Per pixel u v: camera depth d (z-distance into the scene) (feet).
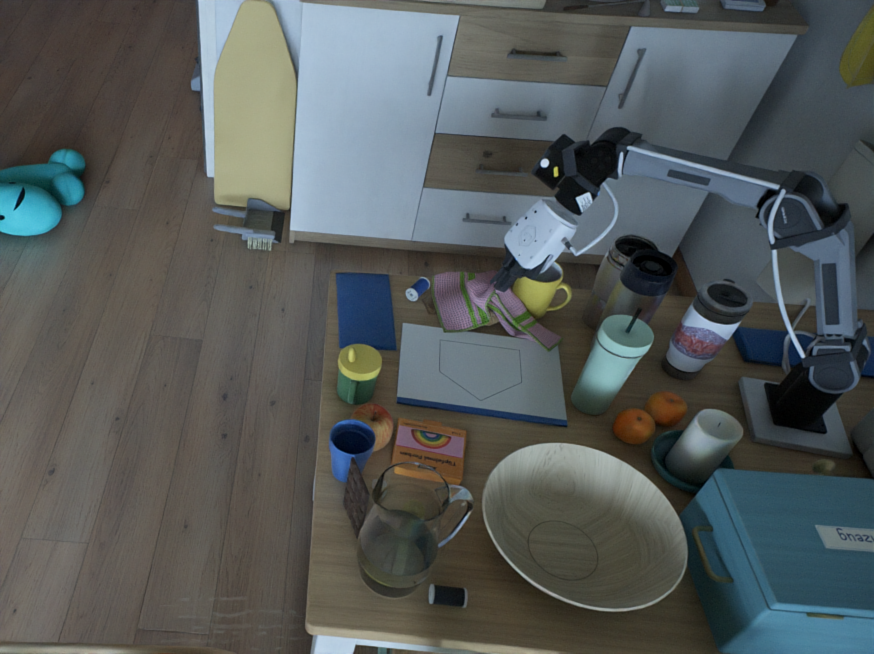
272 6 8.371
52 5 13.118
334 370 4.530
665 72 7.512
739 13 7.244
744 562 3.351
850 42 6.287
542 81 7.631
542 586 3.434
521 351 4.700
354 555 3.711
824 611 3.163
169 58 12.223
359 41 7.451
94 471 6.950
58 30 12.562
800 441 4.297
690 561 3.763
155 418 7.400
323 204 8.830
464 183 8.510
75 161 9.701
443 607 3.560
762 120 7.957
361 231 9.074
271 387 7.758
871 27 6.159
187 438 7.260
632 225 8.792
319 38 7.456
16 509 6.647
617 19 7.139
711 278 8.557
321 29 7.393
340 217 8.947
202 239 9.293
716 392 4.581
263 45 8.598
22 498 6.723
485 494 3.621
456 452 4.087
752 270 7.814
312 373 7.921
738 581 3.386
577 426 4.345
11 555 6.357
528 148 8.159
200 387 7.700
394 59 7.554
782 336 4.879
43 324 8.167
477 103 7.829
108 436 7.223
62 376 7.691
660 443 4.239
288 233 9.476
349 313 4.848
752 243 7.867
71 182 9.338
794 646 3.413
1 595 6.126
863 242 6.188
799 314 5.053
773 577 3.223
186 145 10.636
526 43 7.375
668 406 4.273
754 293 7.737
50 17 12.831
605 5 7.265
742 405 4.522
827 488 3.544
